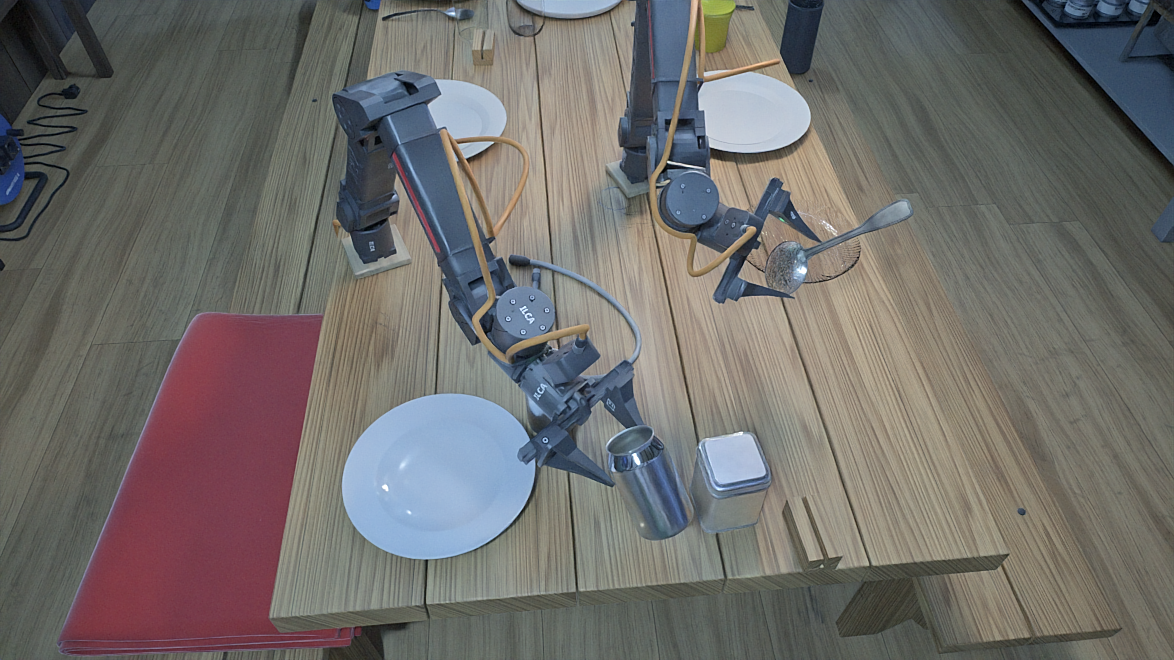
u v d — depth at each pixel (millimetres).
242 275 1640
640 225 1307
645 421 1051
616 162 1396
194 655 1137
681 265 1246
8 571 1695
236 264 2316
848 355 1131
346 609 879
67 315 2176
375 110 826
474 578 905
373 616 894
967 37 3246
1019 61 3129
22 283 2253
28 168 2594
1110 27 2911
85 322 2160
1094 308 2253
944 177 2637
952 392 1469
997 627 1182
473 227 776
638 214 1325
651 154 983
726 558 926
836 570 922
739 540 941
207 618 1138
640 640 1620
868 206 1816
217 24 3222
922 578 1230
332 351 1121
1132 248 2421
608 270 1237
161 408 1356
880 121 2844
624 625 1639
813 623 1648
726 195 1306
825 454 1021
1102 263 2376
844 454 1022
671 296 1202
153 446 1309
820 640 1625
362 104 823
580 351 796
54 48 2881
